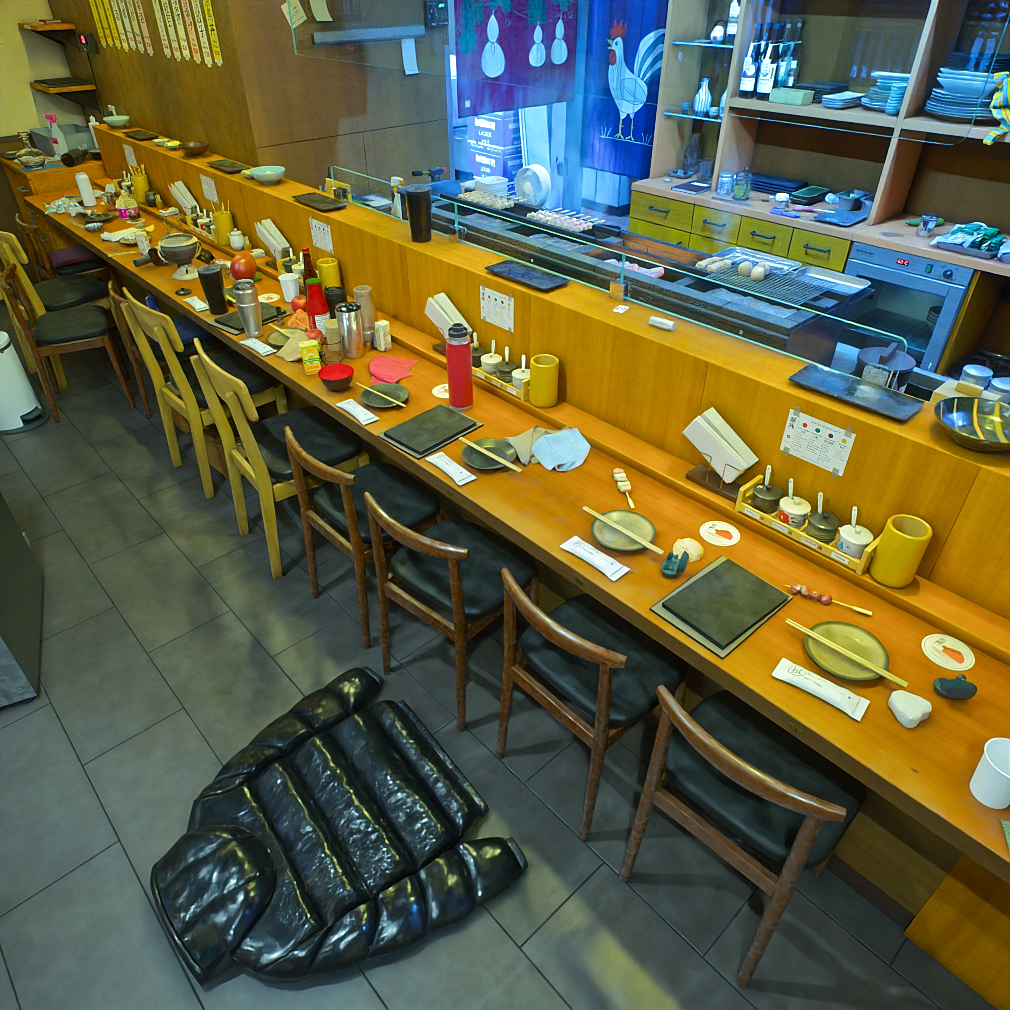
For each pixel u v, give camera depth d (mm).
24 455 3395
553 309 2070
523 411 2211
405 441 2040
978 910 1507
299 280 2983
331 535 2298
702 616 1487
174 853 1771
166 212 3857
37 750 2115
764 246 3506
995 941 1507
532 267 2246
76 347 3496
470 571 2075
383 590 2119
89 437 3522
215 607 2583
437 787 1923
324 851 1774
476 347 2335
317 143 3552
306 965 1599
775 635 1469
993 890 1458
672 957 1665
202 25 3263
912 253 3031
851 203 3412
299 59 3322
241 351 2641
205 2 3161
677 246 2281
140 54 3888
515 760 2080
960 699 1314
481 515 1843
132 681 2318
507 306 2212
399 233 2593
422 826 1831
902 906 1683
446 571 2075
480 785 2017
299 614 2553
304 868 1764
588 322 1988
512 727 2170
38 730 2171
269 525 2558
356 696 2181
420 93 3804
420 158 3976
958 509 1445
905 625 1489
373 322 2560
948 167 3199
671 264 2164
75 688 2296
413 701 2248
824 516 1618
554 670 1784
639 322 1938
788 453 1684
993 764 1192
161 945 1692
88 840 1896
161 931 1716
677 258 2281
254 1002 1598
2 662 2131
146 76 3948
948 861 1513
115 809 1966
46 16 4628
